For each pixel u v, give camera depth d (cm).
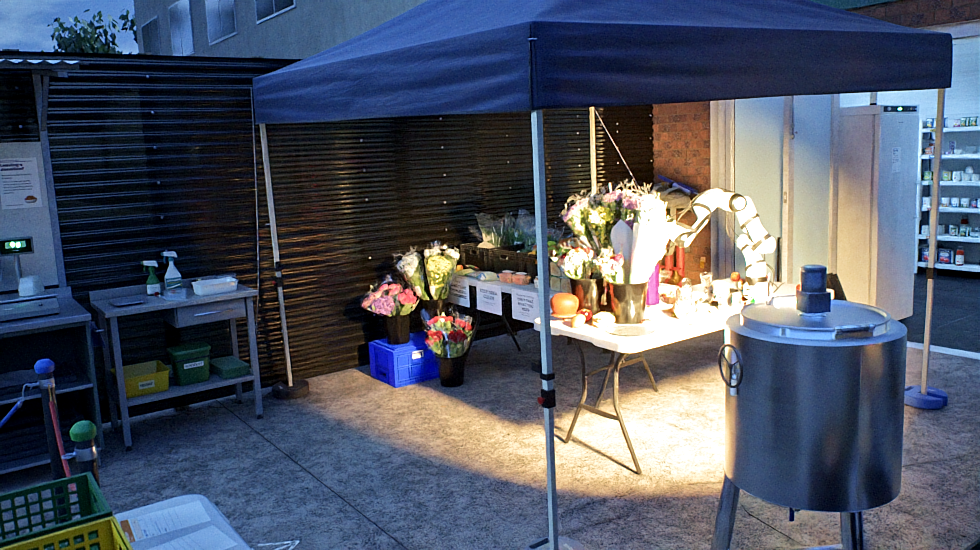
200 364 486.4
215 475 416.6
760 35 335.5
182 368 480.0
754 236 441.9
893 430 253.1
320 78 416.1
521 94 273.8
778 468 257.1
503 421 479.8
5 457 413.3
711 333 672.2
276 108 478.9
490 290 551.3
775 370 253.2
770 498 260.7
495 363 609.5
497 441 447.5
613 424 466.1
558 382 553.5
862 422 247.1
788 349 249.3
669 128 762.6
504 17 322.7
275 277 536.9
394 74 346.6
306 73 432.4
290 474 413.8
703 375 554.2
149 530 201.4
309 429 480.8
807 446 250.8
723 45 321.9
